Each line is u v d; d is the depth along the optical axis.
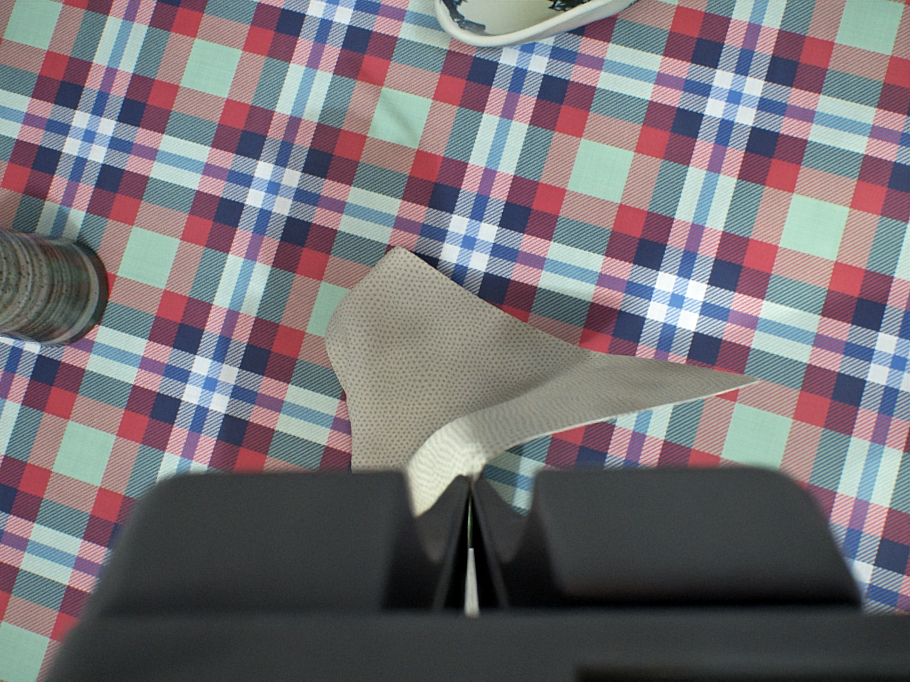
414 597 0.053
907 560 0.285
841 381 0.293
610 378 0.237
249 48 0.327
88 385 0.320
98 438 0.317
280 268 0.317
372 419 0.293
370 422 0.293
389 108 0.319
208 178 0.324
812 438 0.292
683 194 0.305
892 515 0.287
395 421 0.297
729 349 0.298
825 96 0.303
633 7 0.314
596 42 0.314
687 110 0.308
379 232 0.315
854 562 0.286
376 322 0.289
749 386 0.296
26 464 0.319
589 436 0.299
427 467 0.192
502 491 0.301
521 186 0.311
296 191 0.320
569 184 0.309
